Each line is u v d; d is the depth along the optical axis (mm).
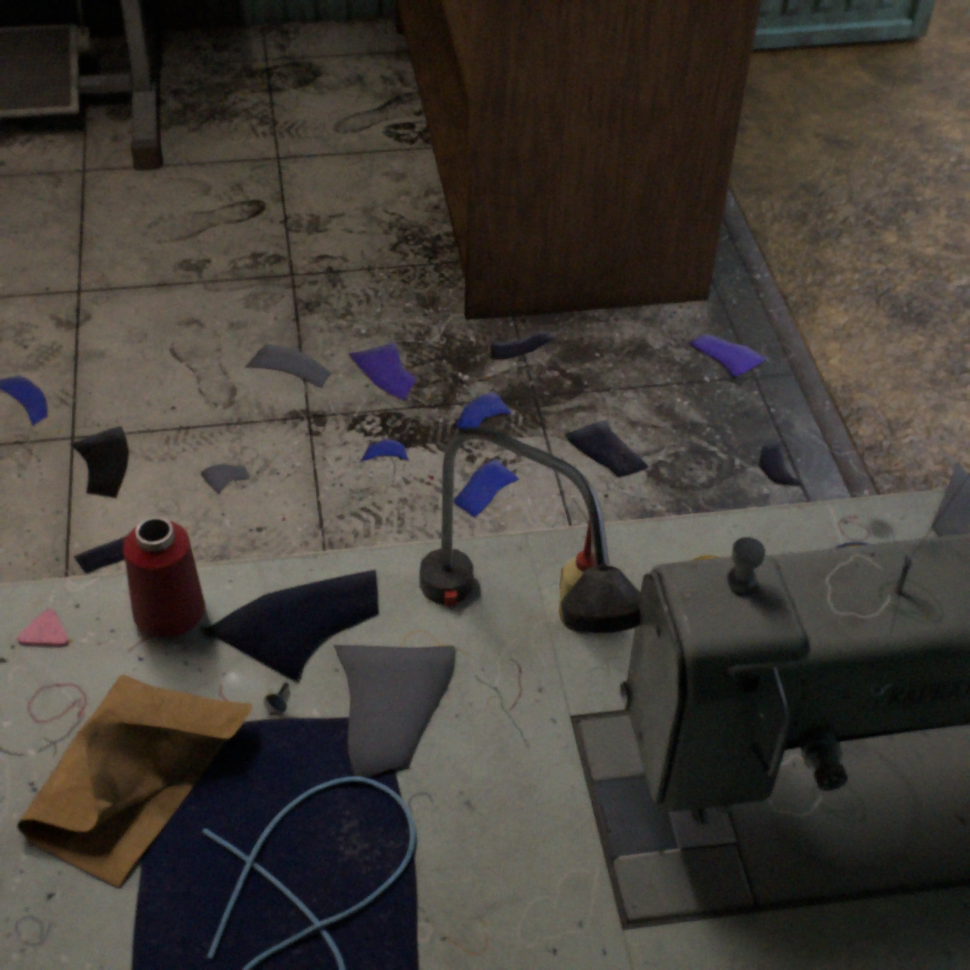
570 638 1259
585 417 2569
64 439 2508
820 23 3428
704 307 2787
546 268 2688
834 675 958
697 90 2471
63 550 2333
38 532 2359
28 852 1109
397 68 3371
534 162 2522
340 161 3106
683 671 947
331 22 3511
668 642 962
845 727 1004
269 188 3033
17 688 1213
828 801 1150
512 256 2657
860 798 1152
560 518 2399
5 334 2696
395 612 1275
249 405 2575
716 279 2847
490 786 1155
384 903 1083
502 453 2502
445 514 1229
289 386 2612
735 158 3138
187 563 1202
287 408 2572
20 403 2568
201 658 1237
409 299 2789
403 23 3316
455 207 2827
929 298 2816
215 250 2884
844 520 1361
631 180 2579
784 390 2626
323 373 2633
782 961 1059
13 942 1059
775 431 2552
